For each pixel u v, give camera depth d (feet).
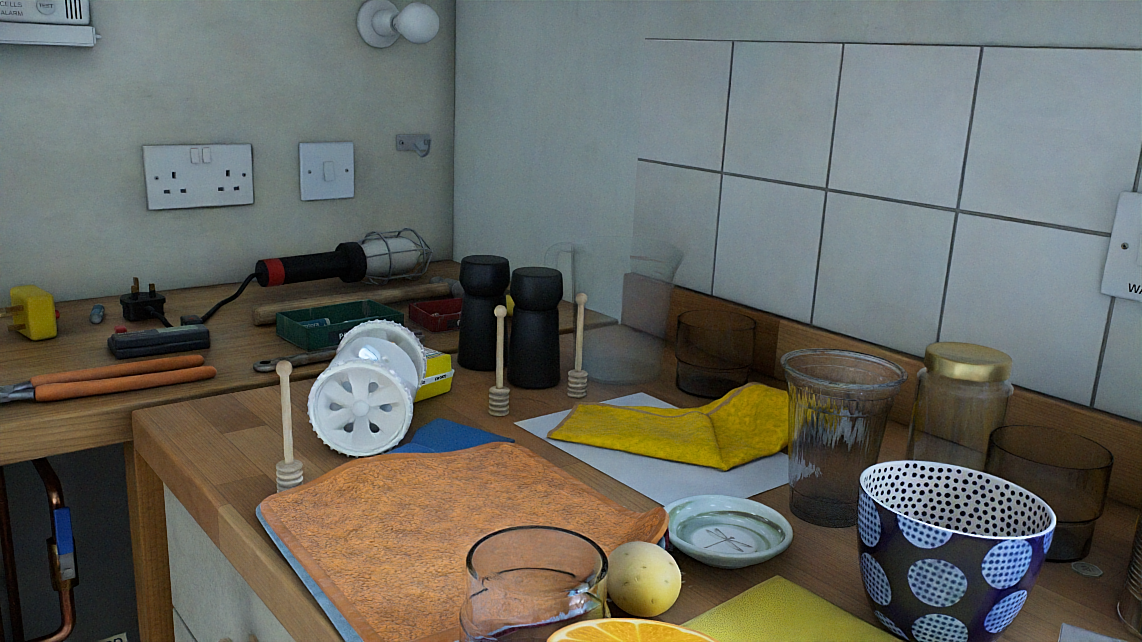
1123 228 2.562
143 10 4.125
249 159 4.525
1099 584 2.233
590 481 2.654
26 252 4.067
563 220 4.562
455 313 4.268
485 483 2.542
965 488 2.134
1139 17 2.516
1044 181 2.740
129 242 4.313
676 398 3.338
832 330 3.389
